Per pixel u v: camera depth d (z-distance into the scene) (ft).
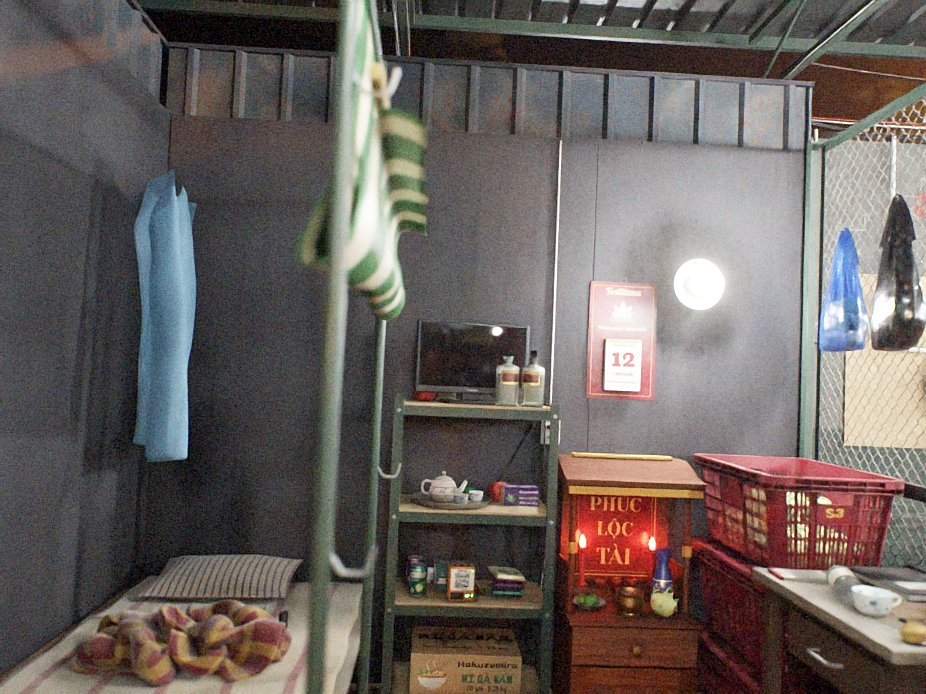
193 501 9.920
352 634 7.879
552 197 10.304
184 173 10.091
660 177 10.384
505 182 10.283
